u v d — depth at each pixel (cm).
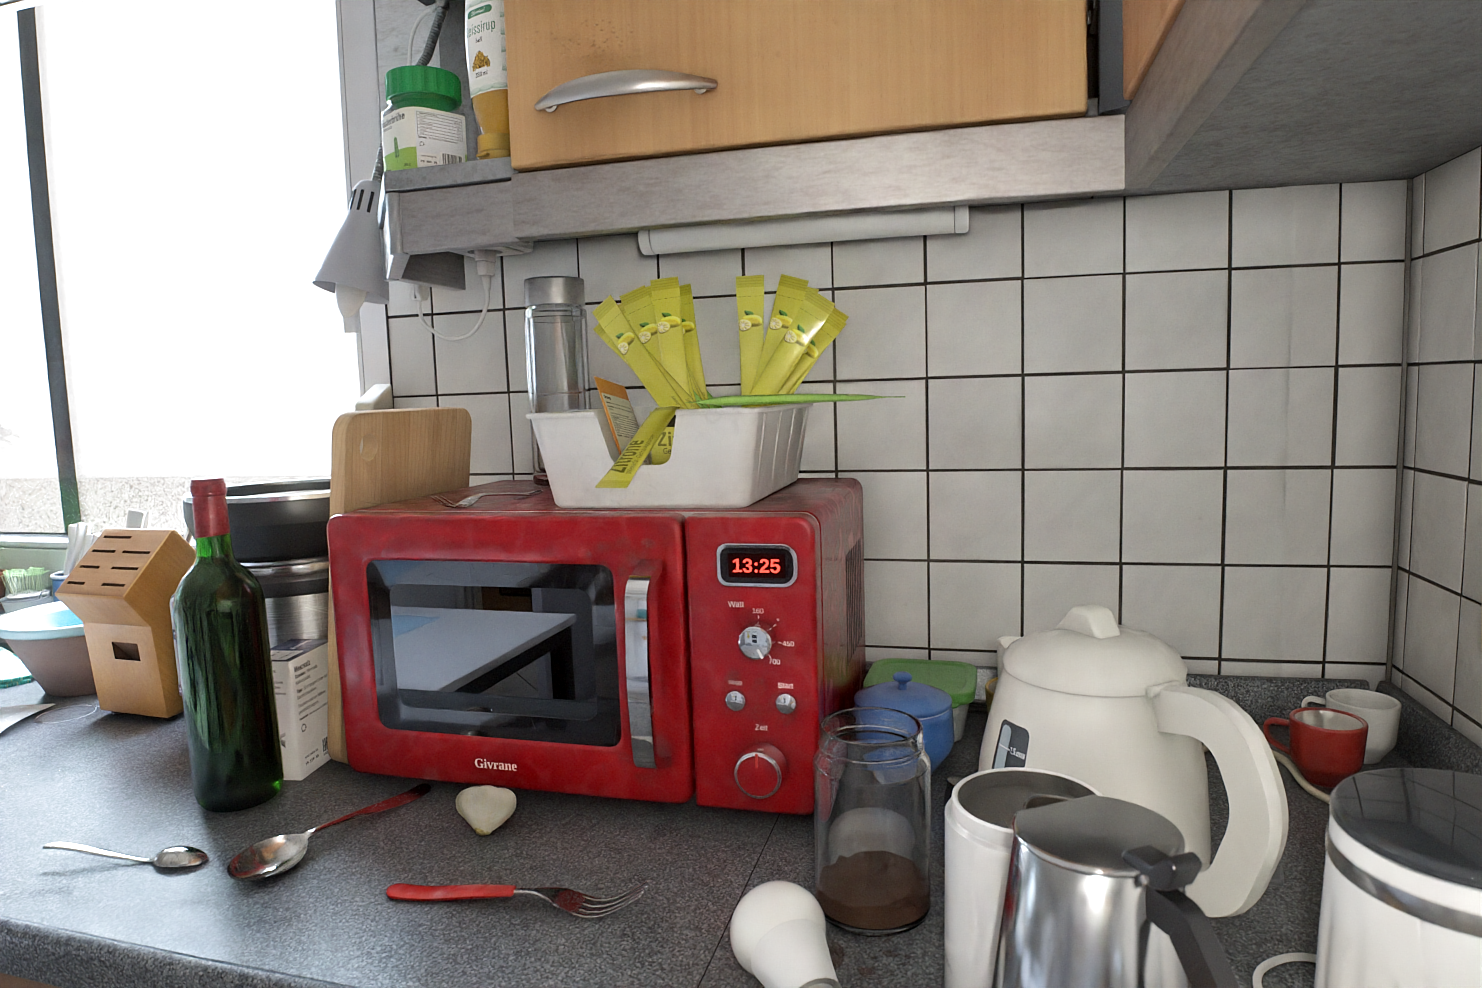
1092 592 96.6
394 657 81.4
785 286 87.8
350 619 81.6
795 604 70.8
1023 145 64.1
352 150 119.1
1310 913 58.5
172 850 69.6
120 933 60.2
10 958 60.9
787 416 85.7
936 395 98.3
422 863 69.4
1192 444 92.4
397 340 114.4
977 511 98.7
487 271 100.6
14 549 143.6
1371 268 86.2
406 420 91.7
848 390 100.7
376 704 82.3
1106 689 55.8
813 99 67.0
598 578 75.2
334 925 61.1
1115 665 56.6
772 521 70.6
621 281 105.9
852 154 67.2
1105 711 55.9
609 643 75.6
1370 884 31.6
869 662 103.2
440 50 106.4
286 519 91.4
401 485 92.1
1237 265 89.3
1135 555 95.0
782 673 71.7
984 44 63.6
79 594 98.2
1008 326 95.6
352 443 83.9
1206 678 93.7
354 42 117.2
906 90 65.3
